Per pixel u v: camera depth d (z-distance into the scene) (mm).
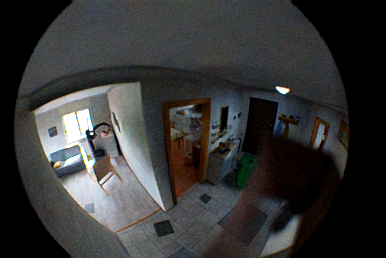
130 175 2805
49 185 265
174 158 3688
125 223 1375
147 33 291
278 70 544
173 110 7394
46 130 1634
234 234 59
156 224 1489
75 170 2319
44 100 278
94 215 1273
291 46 157
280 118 2427
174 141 4915
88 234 381
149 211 1774
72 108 2511
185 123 5461
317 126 1046
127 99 1376
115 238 902
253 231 1030
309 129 1463
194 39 378
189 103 1488
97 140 3662
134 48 416
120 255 511
